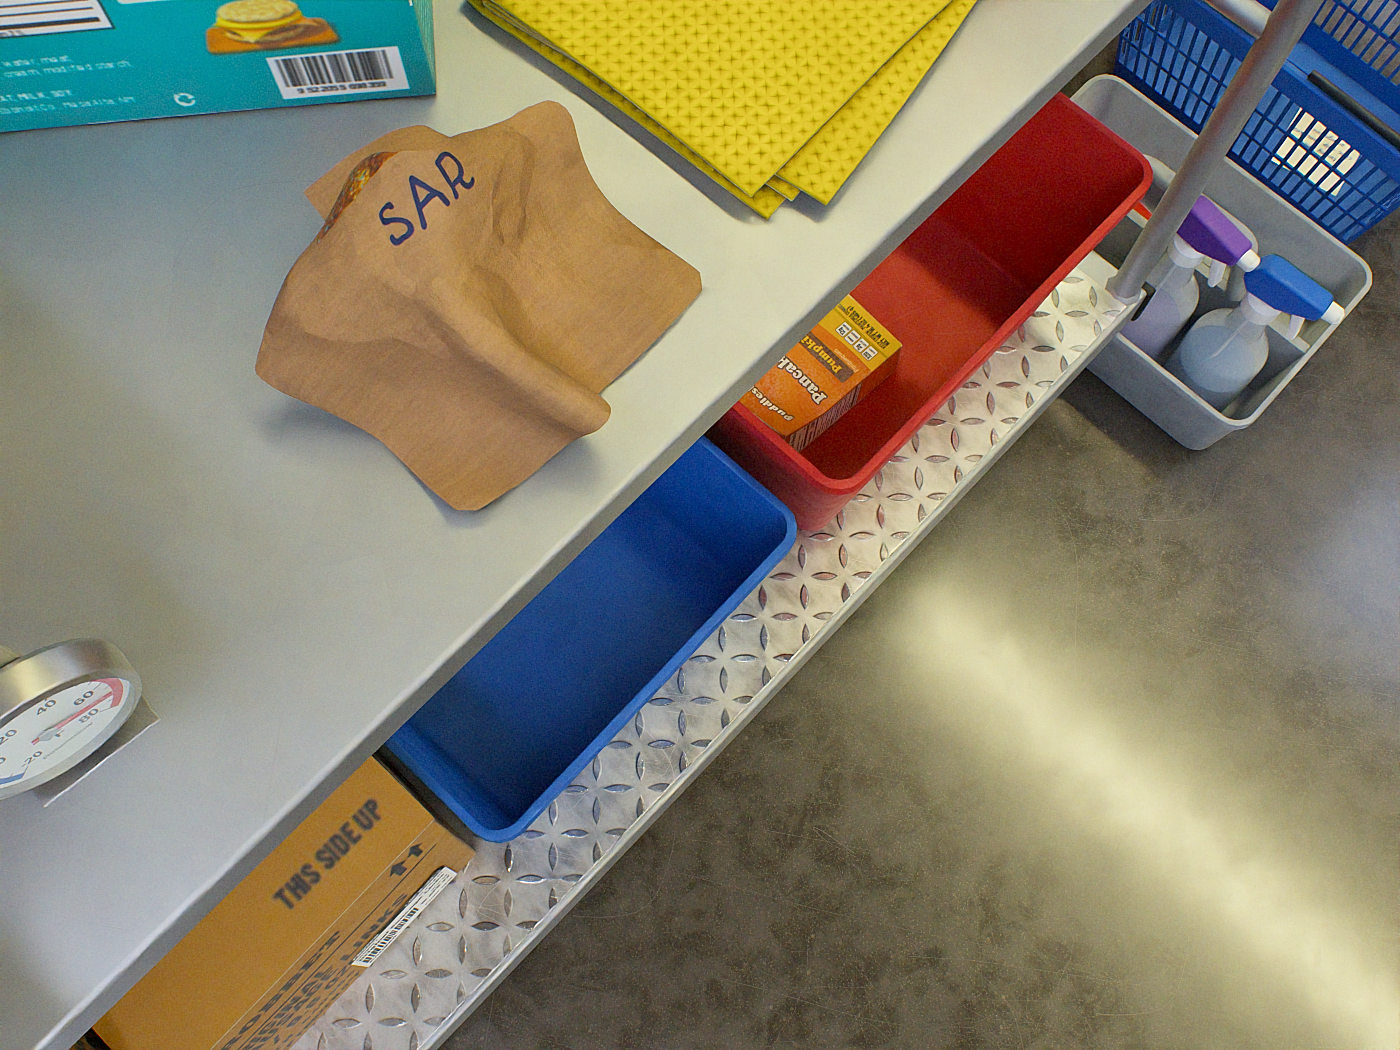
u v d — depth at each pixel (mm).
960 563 1499
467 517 466
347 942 984
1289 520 1520
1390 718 1448
